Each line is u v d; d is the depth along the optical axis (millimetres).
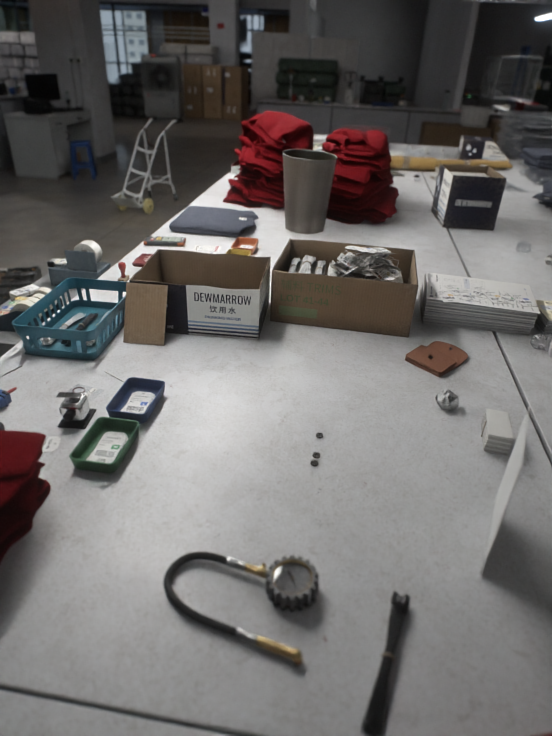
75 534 783
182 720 571
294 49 15326
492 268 1873
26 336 1306
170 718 573
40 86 6999
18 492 742
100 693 591
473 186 2207
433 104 15922
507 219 2475
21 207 5644
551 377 1232
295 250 1611
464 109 7427
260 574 716
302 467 930
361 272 1520
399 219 2396
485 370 1248
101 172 7367
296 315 1409
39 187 6463
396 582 733
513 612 699
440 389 1168
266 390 1138
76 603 686
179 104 12364
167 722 578
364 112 8023
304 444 985
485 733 570
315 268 1534
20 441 776
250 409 1075
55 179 6872
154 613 678
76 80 7347
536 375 1237
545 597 720
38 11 6968
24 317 1231
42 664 616
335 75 14664
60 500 840
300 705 588
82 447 927
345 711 585
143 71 12053
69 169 7098
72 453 896
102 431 987
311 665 628
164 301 1278
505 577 746
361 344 1337
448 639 663
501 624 683
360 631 668
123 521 808
